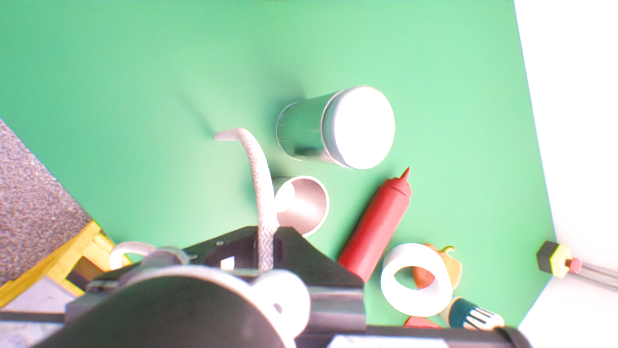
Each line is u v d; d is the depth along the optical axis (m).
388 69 0.456
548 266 0.777
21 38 0.247
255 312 0.058
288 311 0.065
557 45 0.590
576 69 0.588
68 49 0.263
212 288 0.058
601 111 0.594
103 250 0.821
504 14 0.596
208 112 0.329
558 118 0.664
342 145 0.252
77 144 0.273
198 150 0.328
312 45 0.385
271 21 0.354
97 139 0.280
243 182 0.358
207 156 0.333
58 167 0.268
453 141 0.557
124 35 0.282
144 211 0.307
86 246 0.721
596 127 0.616
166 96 0.306
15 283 0.745
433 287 0.460
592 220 0.732
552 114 0.669
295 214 0.371
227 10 0.327
